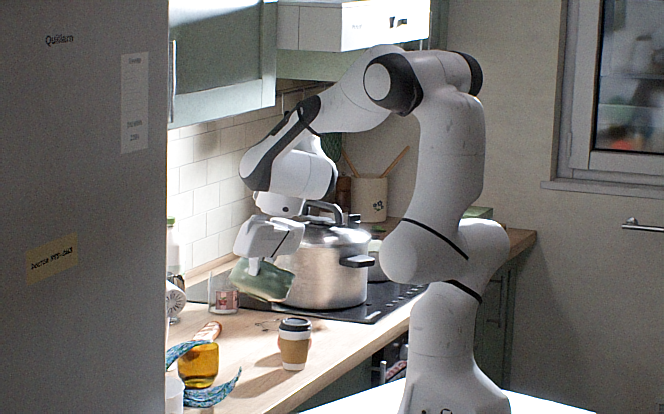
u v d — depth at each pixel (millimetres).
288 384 2940
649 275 4470
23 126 1845
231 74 3176
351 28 3350
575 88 4496
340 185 4511
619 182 4527
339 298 3503
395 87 2503
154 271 2204
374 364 3421
